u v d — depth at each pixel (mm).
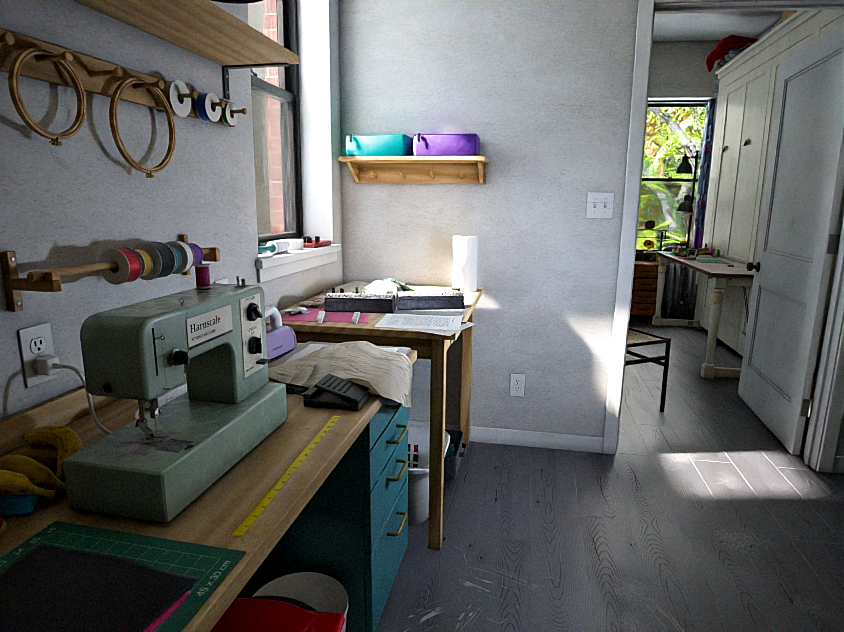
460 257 2459
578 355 2606
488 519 2099
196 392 1003
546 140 2438
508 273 2592
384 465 1447
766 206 3183
